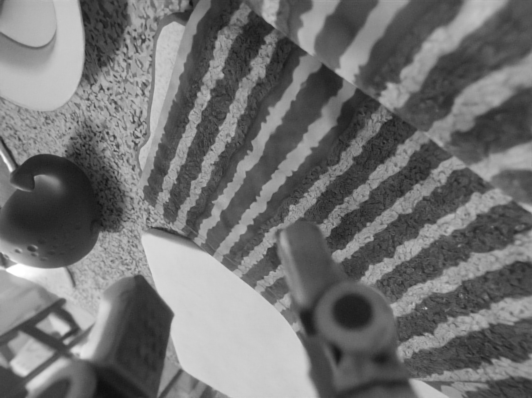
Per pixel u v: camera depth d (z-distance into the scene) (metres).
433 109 0.090
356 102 0.118
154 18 0.156
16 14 0.195
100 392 0.072
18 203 0.239
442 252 0.127
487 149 0.087
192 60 0.137
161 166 0.184
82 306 0.447
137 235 0.272
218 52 0.129
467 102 0.084
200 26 0.128
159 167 0.185
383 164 0.130
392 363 0.057
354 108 0.119
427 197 0.128
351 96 0.117
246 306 0.229
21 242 0.231
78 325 2.153
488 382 0.138
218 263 0.219
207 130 0.153
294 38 0.107
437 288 0.132
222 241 0.191
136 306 0.086
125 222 0.270
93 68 0.195
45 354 1.945
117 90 0.194
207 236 0.196
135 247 0.284
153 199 0.205
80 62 0.168
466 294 0.126
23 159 0.302
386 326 0.056
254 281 0.201
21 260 0.239
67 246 0.243
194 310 0.271
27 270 0.481
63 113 0.234
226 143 0.151
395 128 0.121
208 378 0.332
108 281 0.355
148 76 0.176
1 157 0.306
